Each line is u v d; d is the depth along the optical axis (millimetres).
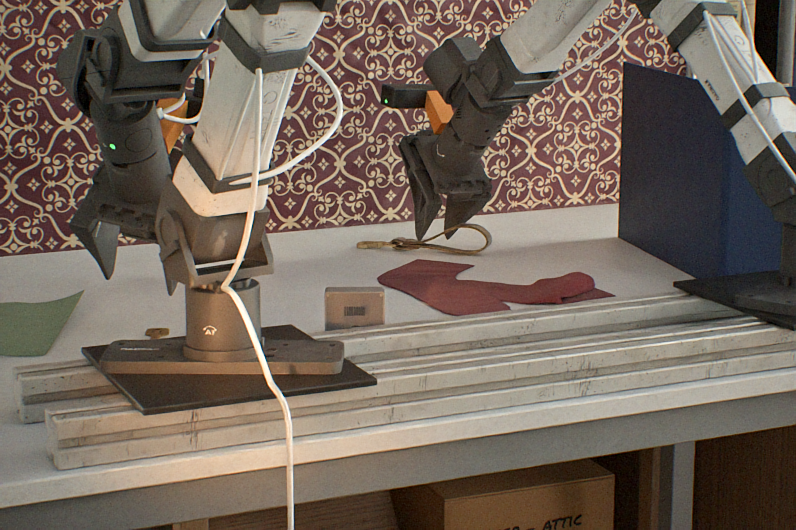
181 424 1289
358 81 2164
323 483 1342
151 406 1255
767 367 1514
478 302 1769
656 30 2341
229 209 1325
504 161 2280
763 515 2483
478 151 1953
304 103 2138
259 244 1369
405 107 2004
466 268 1938
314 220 2177
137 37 1359
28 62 1979
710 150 1835
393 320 1702
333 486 1347
